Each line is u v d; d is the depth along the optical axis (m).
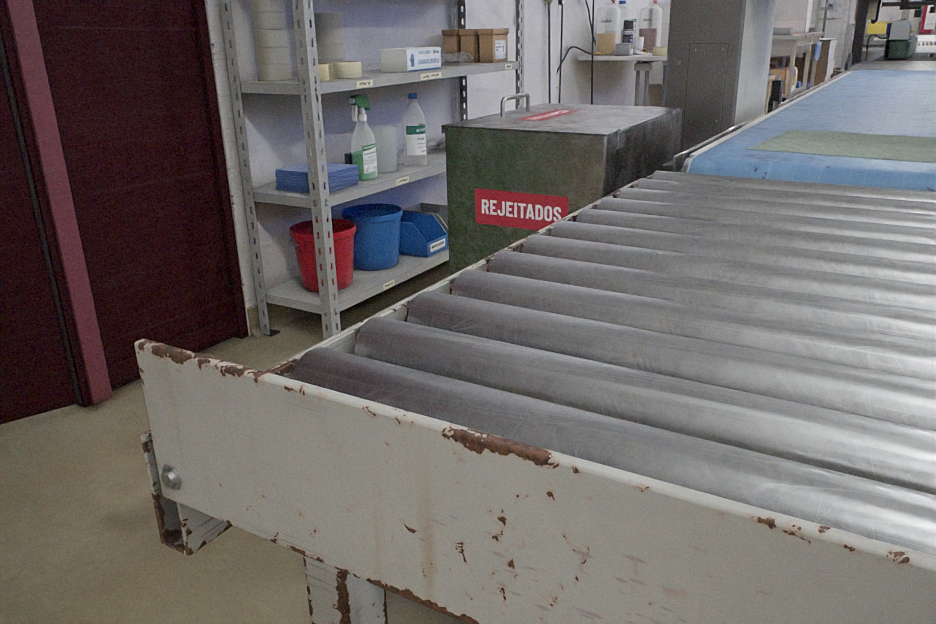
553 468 0.330
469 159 1.512
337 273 2.527
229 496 0.463
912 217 0.938
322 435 0.401
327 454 0.404
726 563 0.301
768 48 1.973
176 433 0.471
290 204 2.356
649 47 5.170
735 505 0.295
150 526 1.610
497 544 0.361
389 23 2.956
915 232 0.874
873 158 1.286
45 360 2.040
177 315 2.349
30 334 2.001
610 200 1.055
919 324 0.623
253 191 2.424
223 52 2.304
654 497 0.309
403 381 0.534
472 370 0.579
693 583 0.312
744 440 0.483
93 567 1.491
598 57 4.674
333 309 2.416
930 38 6.619
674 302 0.667
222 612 1.369
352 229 2.516
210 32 2.254
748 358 0.558
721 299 0.698
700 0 1.735
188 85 2.248
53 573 1.477
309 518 0.429
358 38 2.818
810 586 0.286
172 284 2.314
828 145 1.422
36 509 1.676
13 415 2.029
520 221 1.496
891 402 0.507
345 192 2.380
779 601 0.294
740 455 0.431
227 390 0.431
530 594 0.360
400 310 0.705
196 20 2.224
